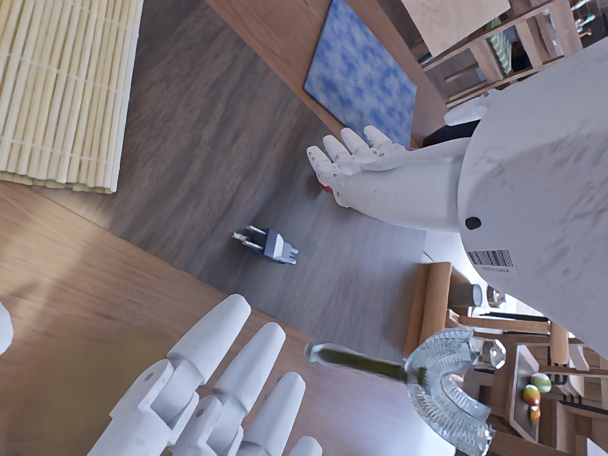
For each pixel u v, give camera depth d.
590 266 0.072
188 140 0.245
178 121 0.242
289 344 0.282
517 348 1.472
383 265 0.388
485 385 2.227
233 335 0.101
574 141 0.068
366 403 0.336
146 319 0.209
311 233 0.317
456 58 2.768
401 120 0.464
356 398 0.328
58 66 0.189
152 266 0.217
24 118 0.174
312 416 0.287
